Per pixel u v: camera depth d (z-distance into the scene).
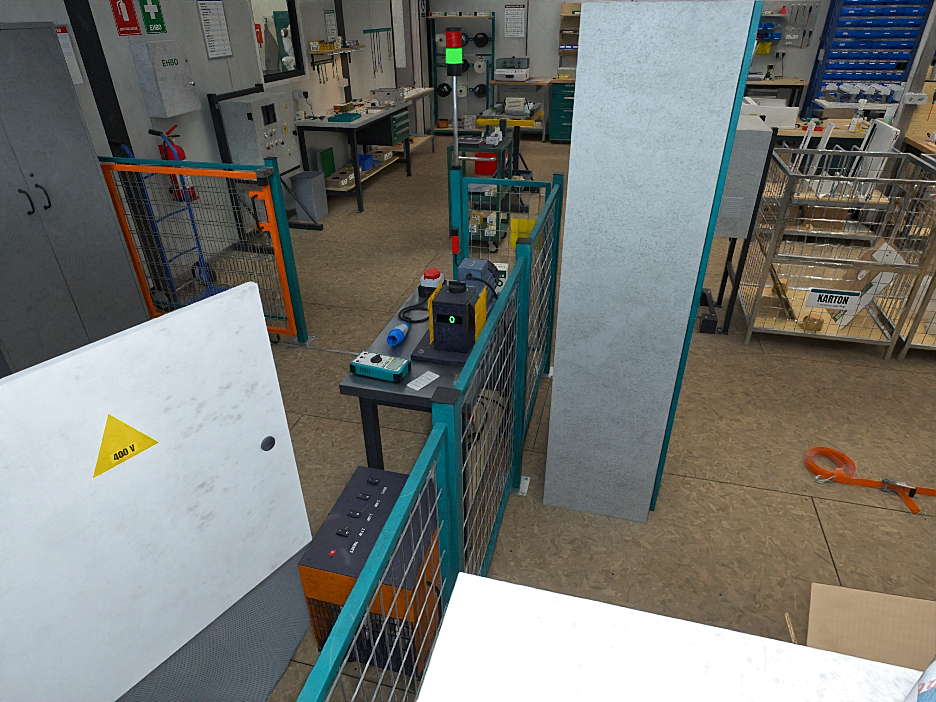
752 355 3.518
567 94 8.461
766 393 3.176
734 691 0.323
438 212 6.012
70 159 3.015
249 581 1.054
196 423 0.863
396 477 1.921
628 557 2.248
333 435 2.907
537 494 2.542
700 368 3.400
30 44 2.746
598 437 2.238
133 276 3.506
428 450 1.134
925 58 4.585
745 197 3.294
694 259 1.804
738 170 3.234
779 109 5.131
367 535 1.712
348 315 4.033
